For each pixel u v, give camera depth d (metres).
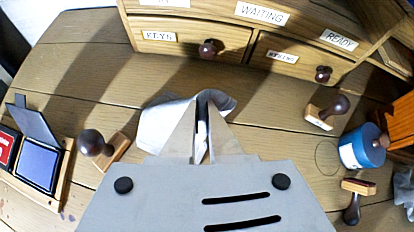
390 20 0.144
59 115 0.212
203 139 0.164
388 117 0.229
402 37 0.249
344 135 0.246
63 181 0.171
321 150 0.244
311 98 0.283
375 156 0.189
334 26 0.178
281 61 0.253
